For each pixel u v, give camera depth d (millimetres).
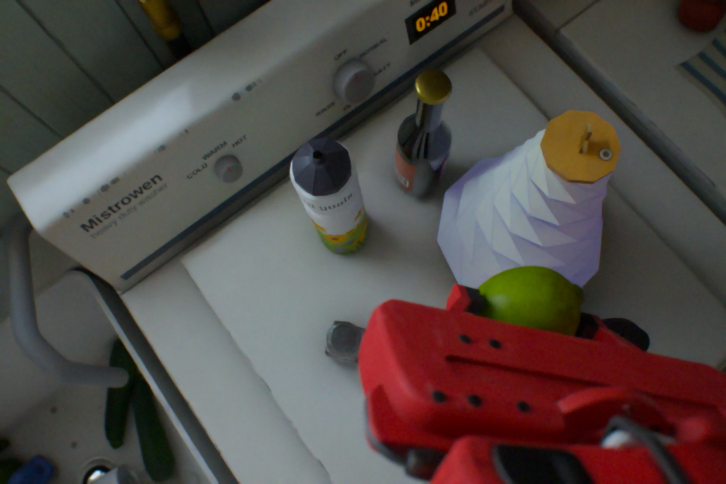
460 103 756
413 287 691
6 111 661
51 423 1047
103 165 613
